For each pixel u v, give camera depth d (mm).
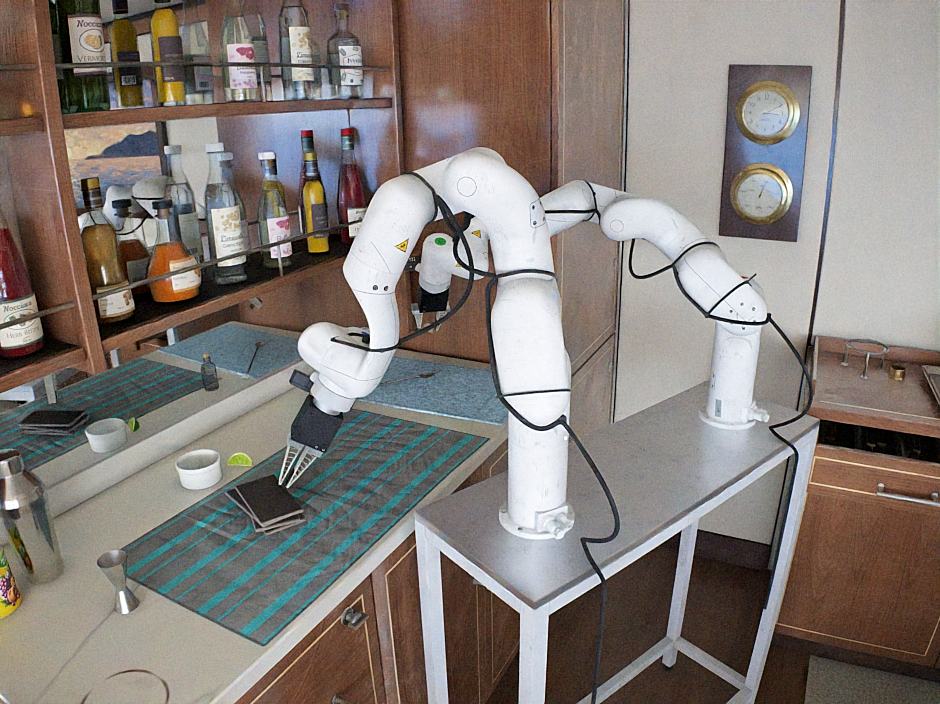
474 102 1672
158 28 1152
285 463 1180
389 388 1721
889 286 1864
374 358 997
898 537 1637
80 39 1002
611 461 1282
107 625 912
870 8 1652
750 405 1390
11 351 995
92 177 1104
